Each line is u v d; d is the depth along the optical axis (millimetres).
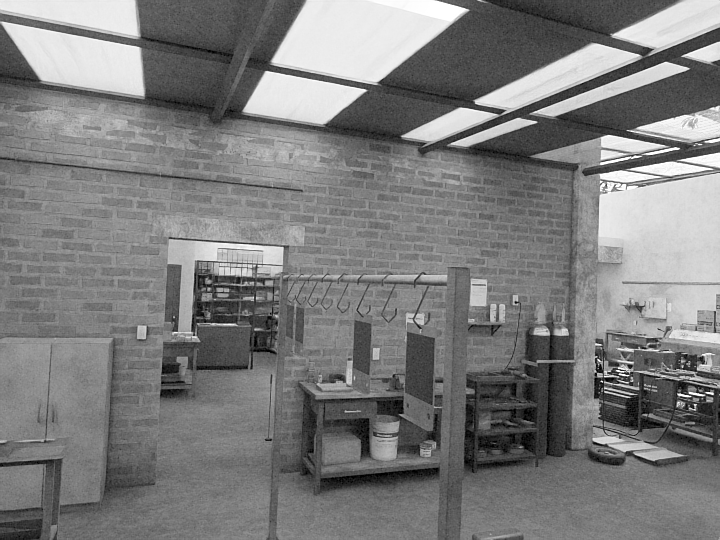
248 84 4195
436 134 5731
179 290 10705
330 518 4146
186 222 4782
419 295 5624
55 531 3182
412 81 3915
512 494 4798
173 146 4753
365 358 1768
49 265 4390
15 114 4316
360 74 5420
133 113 4638
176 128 4764
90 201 4504
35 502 3949
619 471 5555
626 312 14388
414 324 1444
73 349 4054
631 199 14429
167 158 4737
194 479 4825
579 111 4375
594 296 6362
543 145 5592
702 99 3894
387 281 1604
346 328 5326
